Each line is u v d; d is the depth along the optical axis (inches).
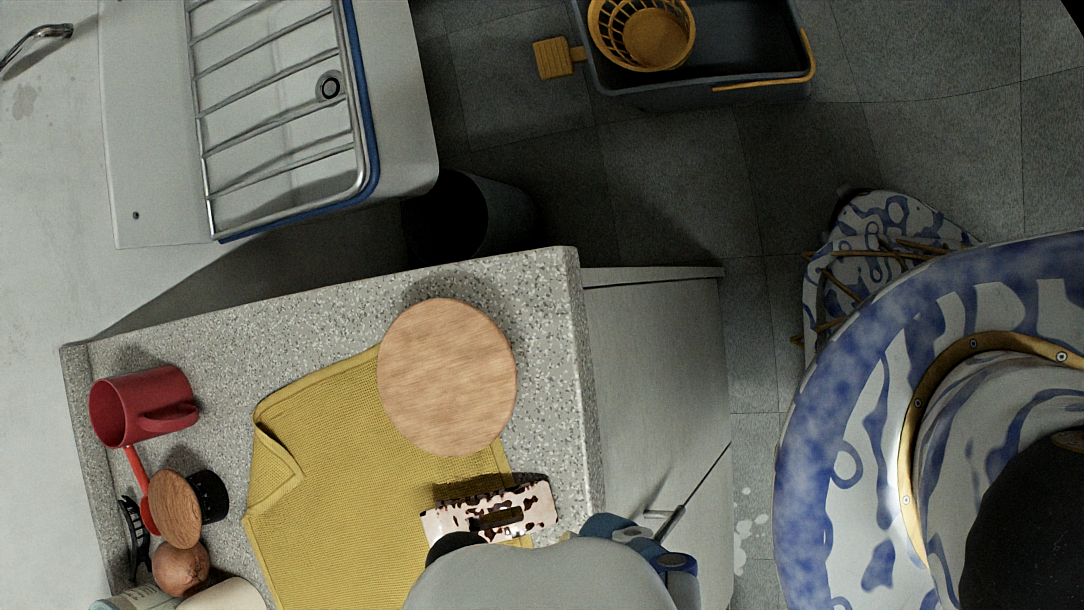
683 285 37.06
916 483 11.47
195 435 33.15
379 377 22.48
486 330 20.07
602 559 6.35
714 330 43.64
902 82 33.83
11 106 32.67
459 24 55.41
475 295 22.81
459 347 20.68
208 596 31.70
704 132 46.16
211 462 32.90
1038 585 5.45
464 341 20.54
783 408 48.15
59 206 36.08
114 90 37.61
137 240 39.89
